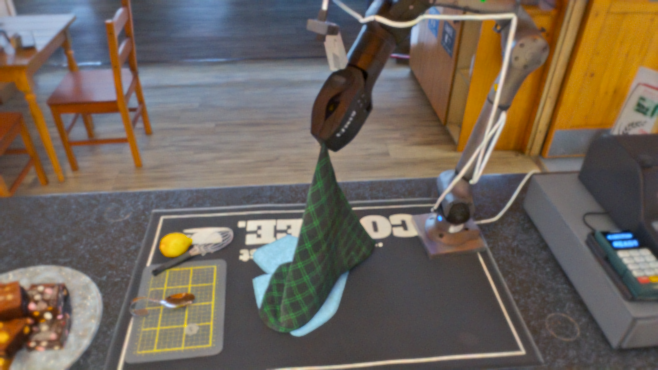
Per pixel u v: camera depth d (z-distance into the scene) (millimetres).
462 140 3058
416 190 1290
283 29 4874
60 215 1190
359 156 3053
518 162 3023
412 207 1228
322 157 812
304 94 3728
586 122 2936
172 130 3279
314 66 4151
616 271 897
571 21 2567
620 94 2840
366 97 822
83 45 4493
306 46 4515
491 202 1253
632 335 859
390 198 1261
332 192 865
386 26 824
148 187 2772
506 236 1151
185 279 1022
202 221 1176
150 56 4292
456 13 2935
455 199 1015
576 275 1005
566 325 947
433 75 3448
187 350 885
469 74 2938
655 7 2525
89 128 3147
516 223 1188
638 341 872
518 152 3115
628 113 2766
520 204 1248
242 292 1001
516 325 943
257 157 3030
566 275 1052
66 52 2942
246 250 1099
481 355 888
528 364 874
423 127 3351
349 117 788
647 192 942
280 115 3460
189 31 4804
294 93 3739
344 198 920
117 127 3303
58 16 2879
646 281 840
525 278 1045
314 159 3020
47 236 1130
